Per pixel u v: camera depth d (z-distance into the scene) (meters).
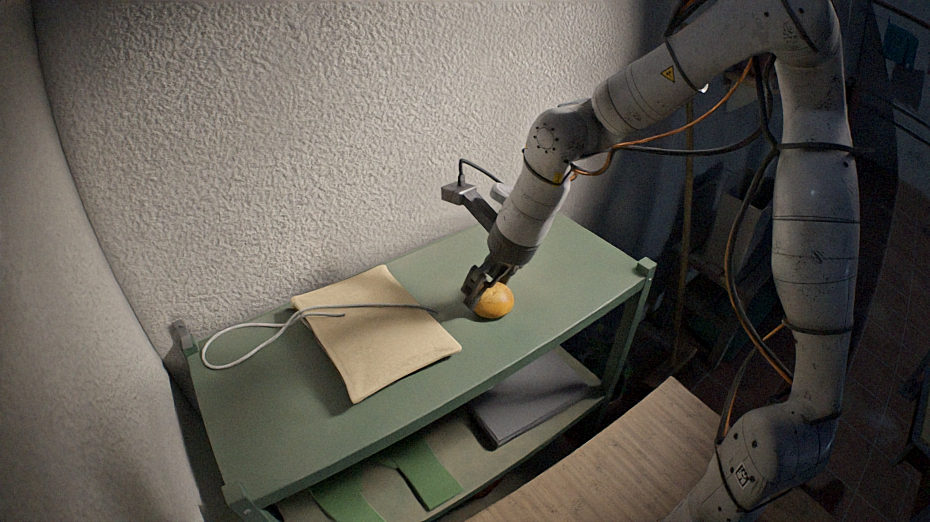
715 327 1.799
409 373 0.657
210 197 0.606
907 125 3.247
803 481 0.313
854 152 0.286
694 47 0.358
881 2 2.859
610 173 1.208
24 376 0.197
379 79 0.682
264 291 0.746
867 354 1.652
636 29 0.978
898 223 2.715
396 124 0.746
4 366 0.173
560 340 0.731
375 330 0.676
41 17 0.311
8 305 0.204
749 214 1.356
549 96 0.924
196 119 0.536
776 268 0.339
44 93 0.360
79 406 0.275
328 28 0.587
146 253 0.575
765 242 1.666
